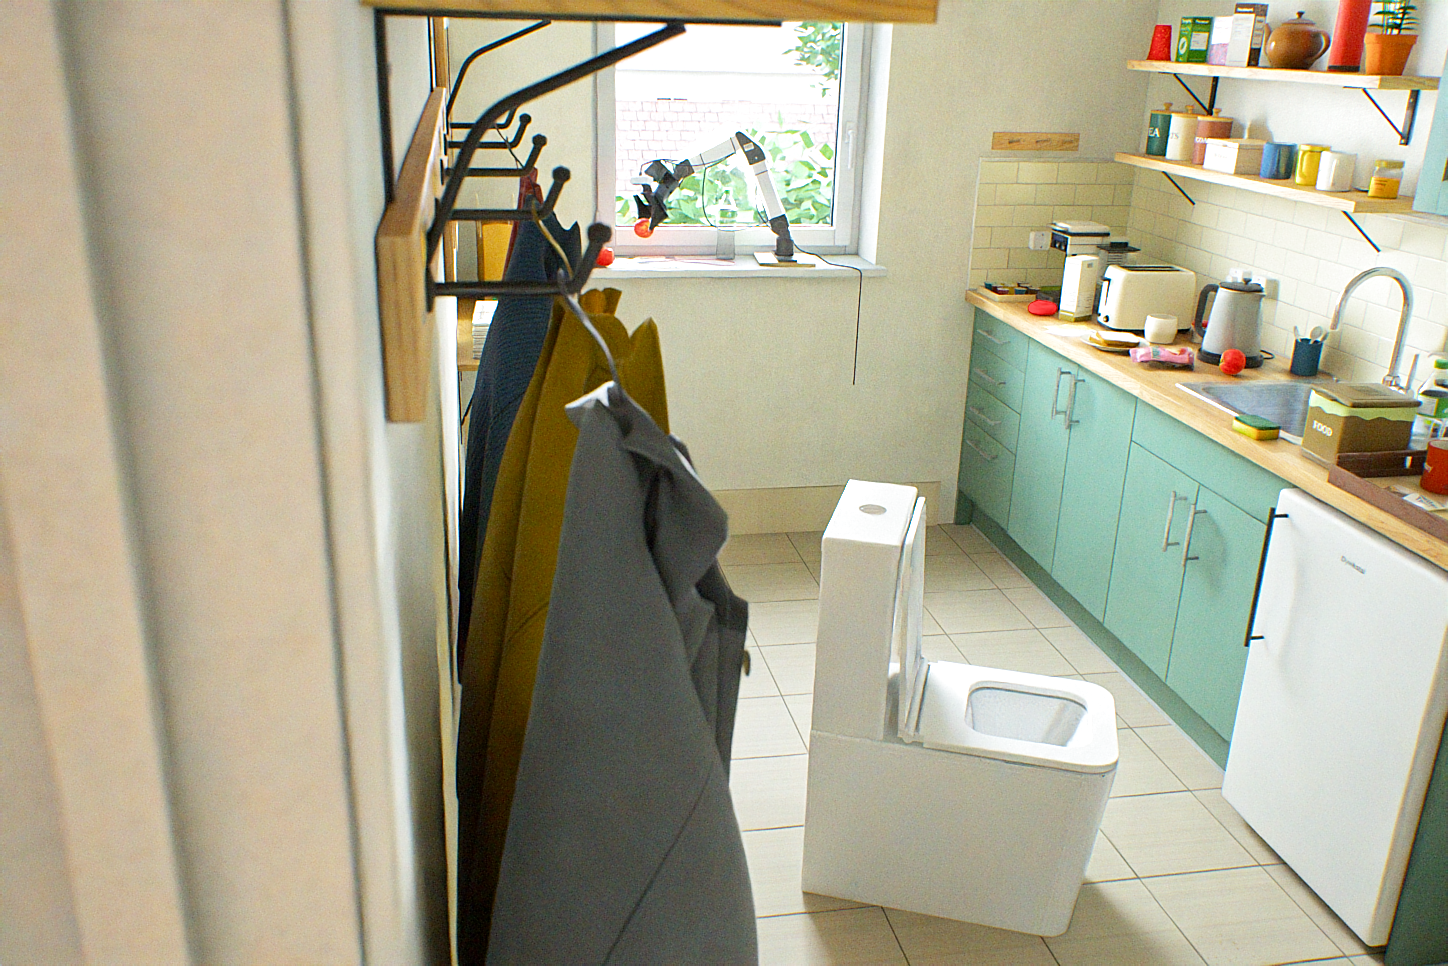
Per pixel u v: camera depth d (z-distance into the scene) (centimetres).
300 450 34.1
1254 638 287.1
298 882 38.7
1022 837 256.4
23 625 34.4
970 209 442.7
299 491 34.5
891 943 260.5
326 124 32.0
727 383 448.0
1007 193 442.2
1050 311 411.8
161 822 35.9
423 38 146.9
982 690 278.4
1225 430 299.2
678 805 75.0
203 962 39.1
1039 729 276.4
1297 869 278.8
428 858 85.1
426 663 93.2
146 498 33.8
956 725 259.9
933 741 254.0
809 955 256.5
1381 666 250.2
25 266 30.2
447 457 186.3
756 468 461.4
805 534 469.7
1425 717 239.3
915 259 445.2
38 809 36.3
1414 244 317.3
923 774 256.8
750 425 455.1
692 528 72.4
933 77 424.3
